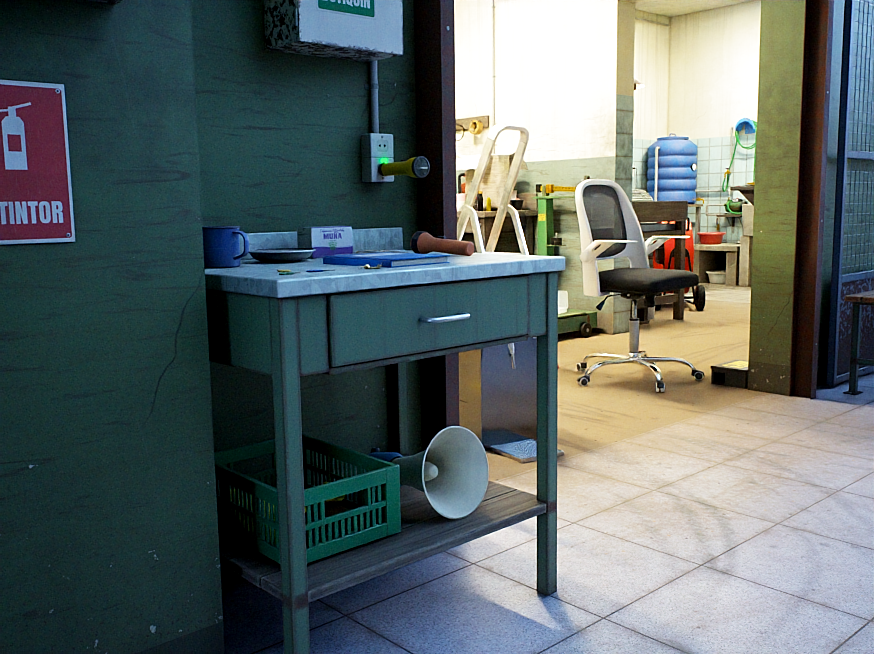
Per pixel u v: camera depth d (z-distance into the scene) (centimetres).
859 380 426.1
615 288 415.2
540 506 193.8
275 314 143.9
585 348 533.7
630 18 567.6
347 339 152.4
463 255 200.1
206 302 162.6
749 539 229.1
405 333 161.3
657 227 633.9
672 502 258.2
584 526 240.3
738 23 931.8
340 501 191.0
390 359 160.2
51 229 132.1
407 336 161.7
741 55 933.1
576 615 188.6
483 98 653.1
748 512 248.9
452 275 166.7
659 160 952.2
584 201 432.6
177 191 145.7
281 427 146.3
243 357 154.3
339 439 224.0
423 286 163.3
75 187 134.4
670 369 462.4
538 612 190.3
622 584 203.5
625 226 455.8
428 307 164.6
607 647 174.8
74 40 132.3
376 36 202.5
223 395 200.1
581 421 355.7
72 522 138.9
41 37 129.1
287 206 207.0
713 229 979.2
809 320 388.7
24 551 134.3
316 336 148.6
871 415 357.2
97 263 137.8
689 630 181.1
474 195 445.0
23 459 132.9
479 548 226.2
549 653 172.8
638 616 187.6
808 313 388.7
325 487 163.6
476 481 193.2
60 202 132.7
